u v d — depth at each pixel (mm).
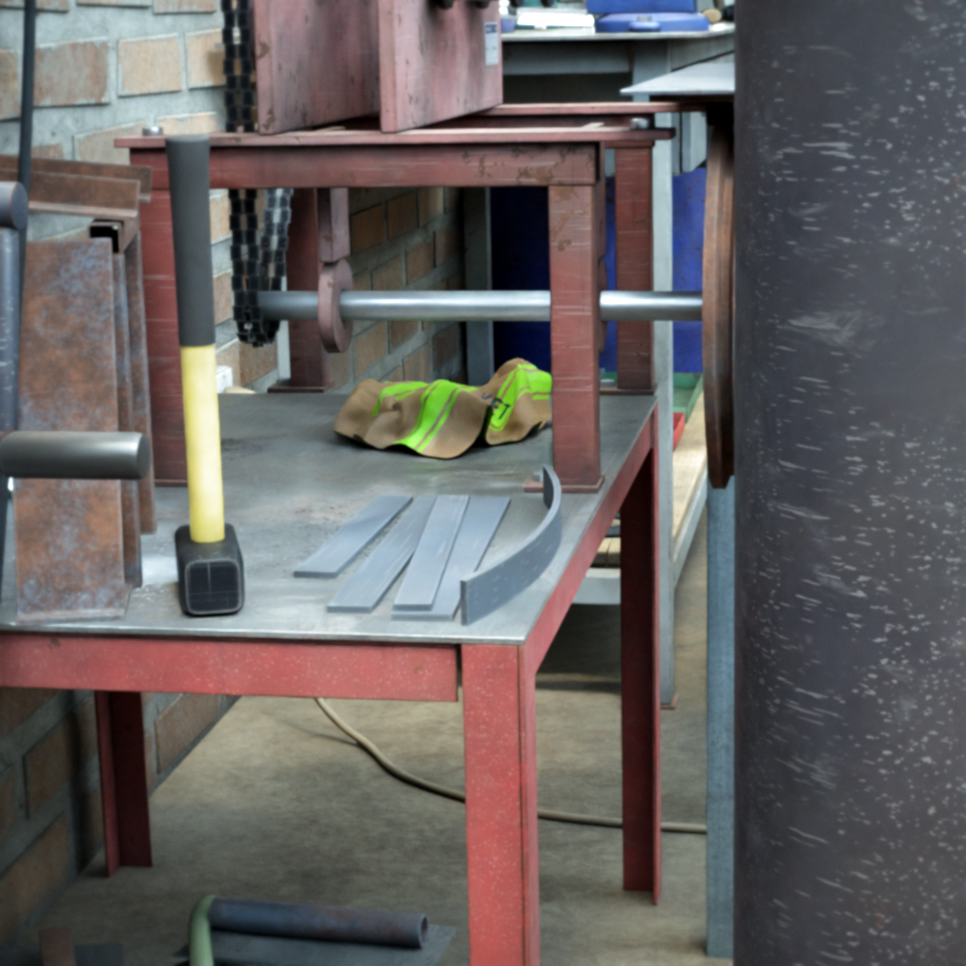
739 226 1003
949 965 972
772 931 1032
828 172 929
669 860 2368
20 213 974
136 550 1477
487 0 2003
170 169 1387
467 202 4154
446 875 2342
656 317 1779
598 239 1762
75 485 1417
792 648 990
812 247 942
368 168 1725
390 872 2354
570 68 2725
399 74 1710
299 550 1577
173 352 1786
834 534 959
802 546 974
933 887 967
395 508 1684
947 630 940
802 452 966
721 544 2031
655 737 2209
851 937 992
